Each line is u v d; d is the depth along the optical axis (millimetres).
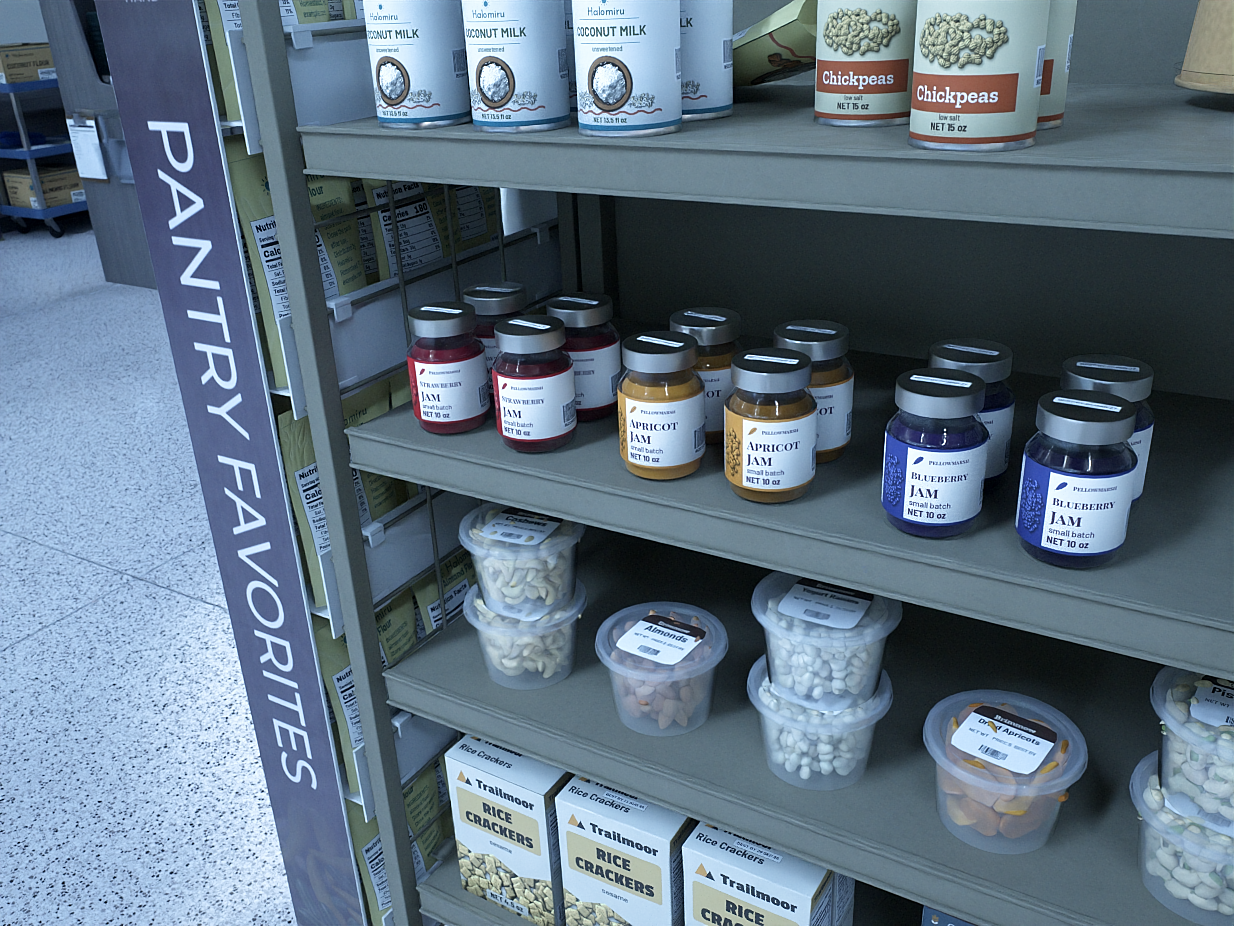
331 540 1034
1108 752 939
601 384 960
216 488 1067
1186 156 601
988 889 805
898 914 1143
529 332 883
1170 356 1007
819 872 956
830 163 666
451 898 1186
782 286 1182
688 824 1031
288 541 1039
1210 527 755
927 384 734
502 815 1113
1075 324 1040
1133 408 684
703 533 822
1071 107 798
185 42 864
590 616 1171
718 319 890
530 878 1128
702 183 715
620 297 1294
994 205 626
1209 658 660
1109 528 693
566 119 821
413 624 1235
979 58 621
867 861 859
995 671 1051
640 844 1020
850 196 667
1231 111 745
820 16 751
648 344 837
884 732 976
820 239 1139
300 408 985
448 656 1115
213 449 1046
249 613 1119
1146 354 1017
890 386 1027
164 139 919
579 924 1113
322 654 1115
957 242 1068
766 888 955
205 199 920
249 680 1167
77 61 5288
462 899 1188
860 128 750
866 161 654
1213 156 597
